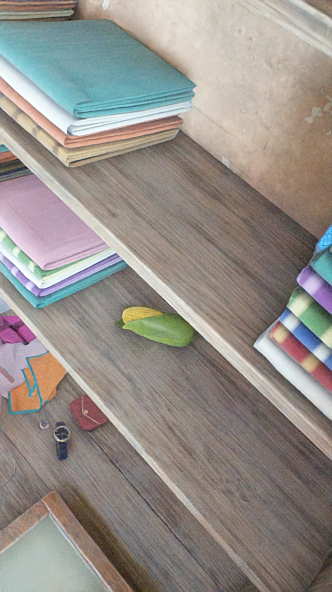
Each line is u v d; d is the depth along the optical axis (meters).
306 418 0.496
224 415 0.842
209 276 0.594
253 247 0.661
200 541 1.065
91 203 0.617
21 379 1.185
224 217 0.687
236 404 0.865
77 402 1.175
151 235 0.611
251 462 0.798
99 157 0.682
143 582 0.978
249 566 0.687
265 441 0.833
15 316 1.283
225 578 1.031
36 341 1.268
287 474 0.803
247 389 0.895
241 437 0.823
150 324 0.860
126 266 1.008
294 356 0.498
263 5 0.357
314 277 0.455
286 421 0.874
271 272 0.637
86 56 0.667
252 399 0.883
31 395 1.154
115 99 0.618
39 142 0.669
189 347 0.919
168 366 0.874
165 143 0.772
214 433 0.812
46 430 1.124
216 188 0.731
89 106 0.596
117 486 1.089
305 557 0.720
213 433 0.812
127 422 0.776
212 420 0.828
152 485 1.115
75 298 0.912
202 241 0.635
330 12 0.343
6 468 1.041
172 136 0.785
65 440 1.074
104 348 0.857
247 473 0.782
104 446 1.141
